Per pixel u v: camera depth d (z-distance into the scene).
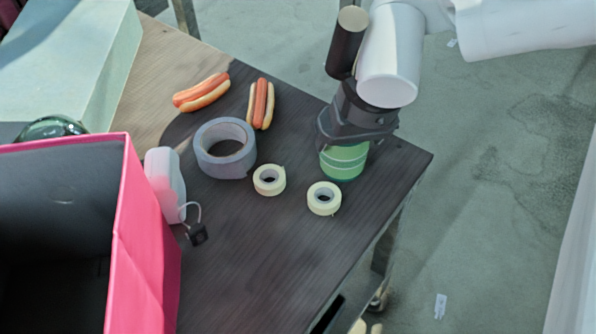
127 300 0.481
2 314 0.713
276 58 2.058
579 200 0.120
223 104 0.979
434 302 1.357
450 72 1.941
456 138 1.725
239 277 0.741
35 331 0.695
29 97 0.875
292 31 2.169
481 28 0.462
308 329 0.727
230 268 0.751
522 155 1.661
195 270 0.752
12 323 0.704
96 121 0.890
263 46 2.114
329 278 0.731
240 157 0.831
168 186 0.718
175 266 0.724
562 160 1.637
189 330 0.694
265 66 2.030
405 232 1.501
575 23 0.420
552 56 1.965
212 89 0.972
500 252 1.440
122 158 0.590
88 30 0.993
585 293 0.066
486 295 1.361
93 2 1.057
